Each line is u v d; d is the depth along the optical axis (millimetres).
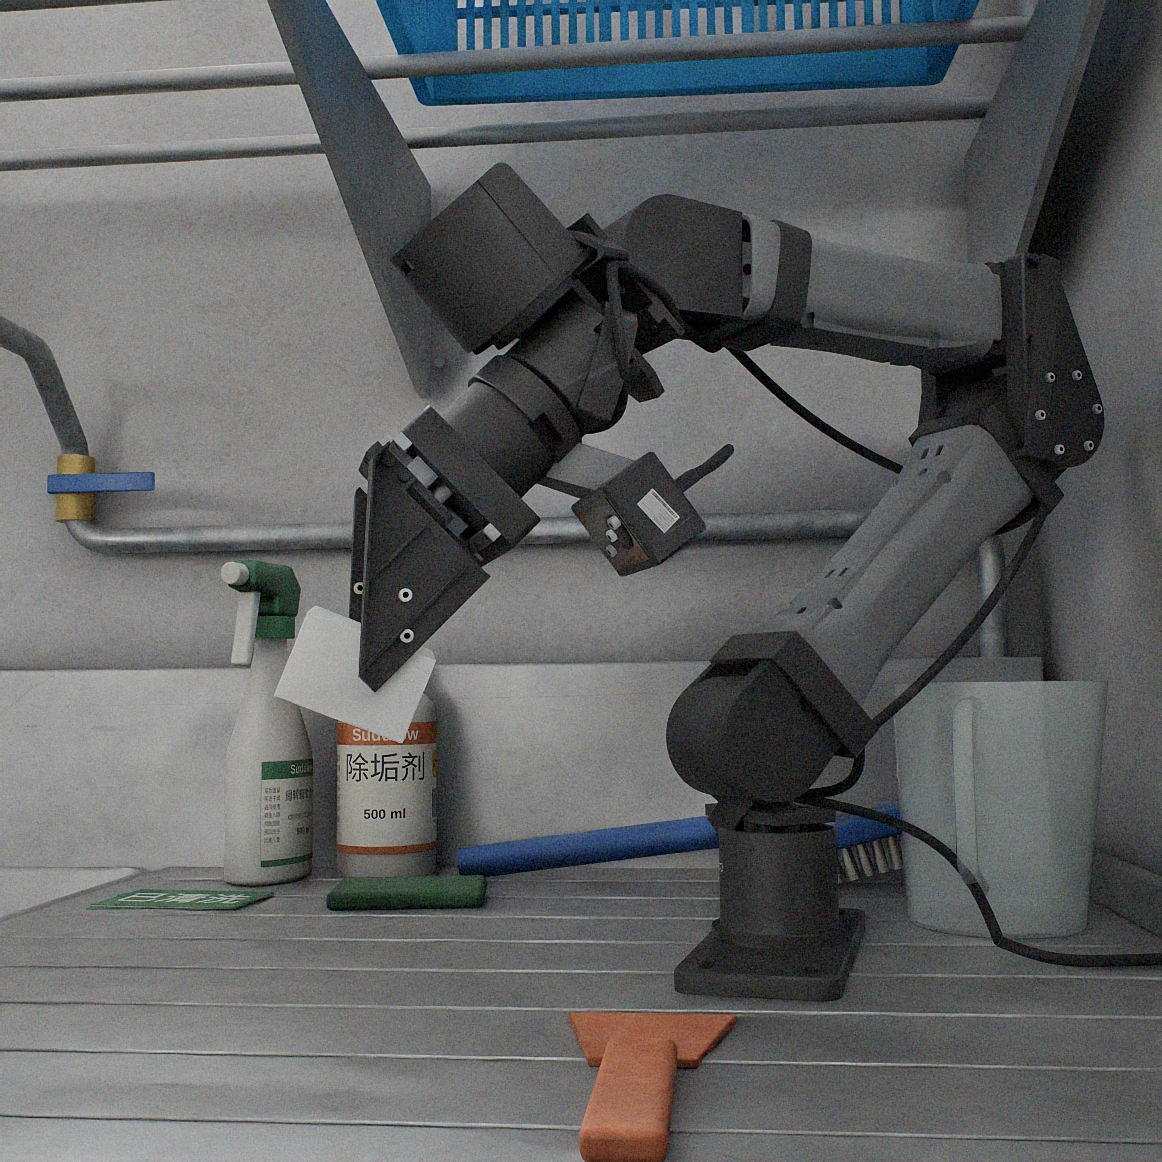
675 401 1093
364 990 603
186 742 1051
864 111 999
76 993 603
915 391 1073
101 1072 477
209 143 1052
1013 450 726
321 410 1125
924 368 767
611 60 902
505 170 604
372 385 1122
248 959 676
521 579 1094
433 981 620
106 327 1152
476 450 597
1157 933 707
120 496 1137
